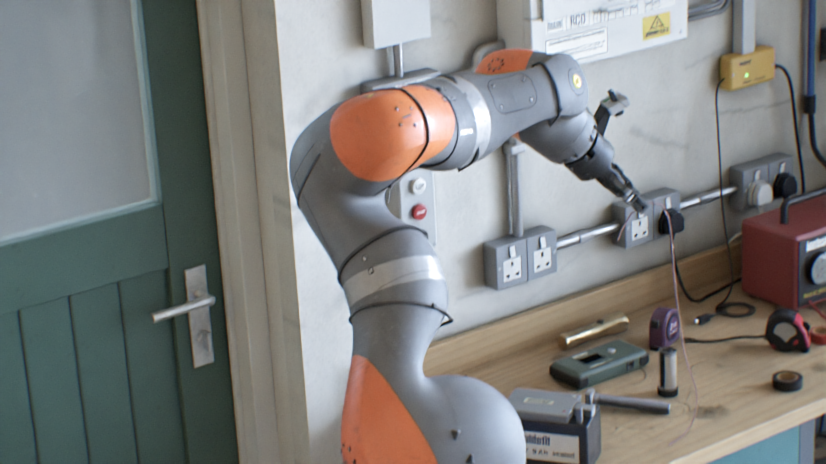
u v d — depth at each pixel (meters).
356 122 2.497
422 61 3.314
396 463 2.376
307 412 3.356
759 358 3.496
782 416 3.264
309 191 2.564
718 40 3.738
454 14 3.331
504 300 3.570
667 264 3.781
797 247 3.629
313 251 3.276
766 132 3.887
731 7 3.737
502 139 2.734
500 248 3.475
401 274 2.463
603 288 3.677
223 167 3.296
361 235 2.501
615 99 2.916
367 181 2.524
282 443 3.465
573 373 3.401
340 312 3.344
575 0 3.351
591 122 2.892
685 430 3.230
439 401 2.405
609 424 3.267
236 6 3.190
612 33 3.430
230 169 3.276
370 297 2.465
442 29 3.323
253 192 3.304
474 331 3.507
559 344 3.581
